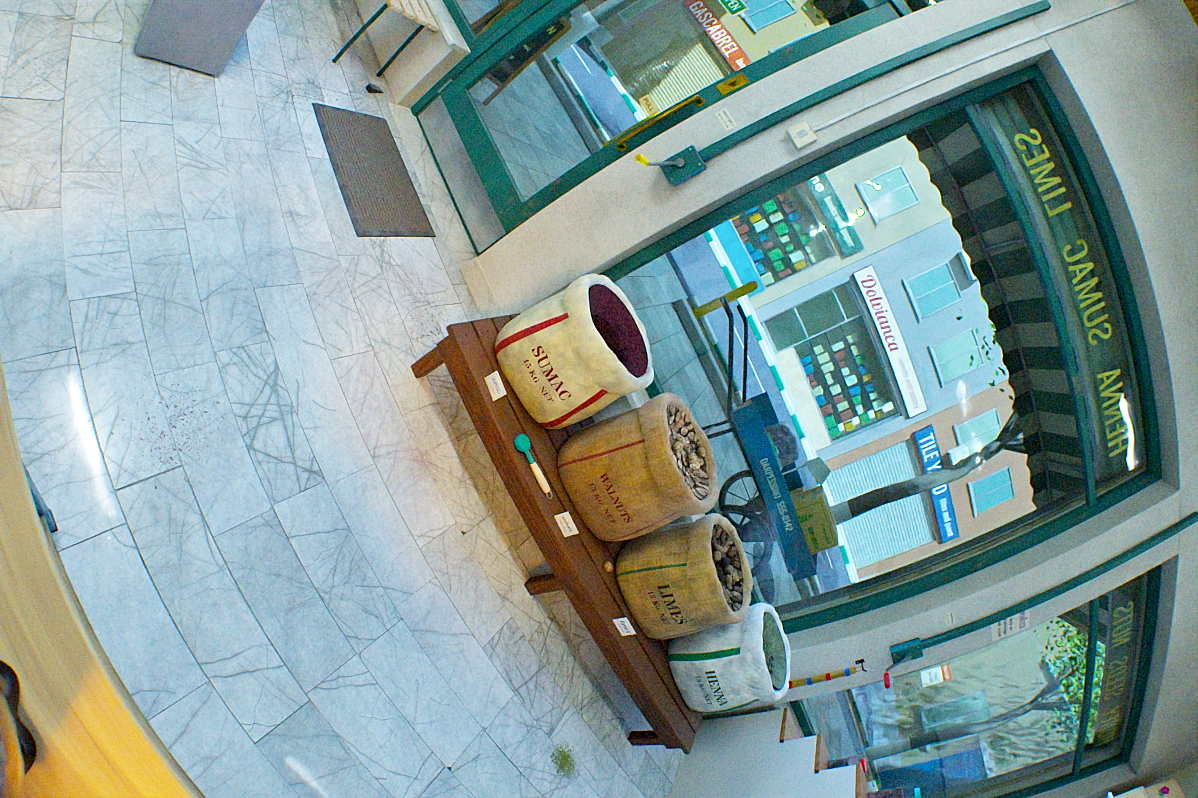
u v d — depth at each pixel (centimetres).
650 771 155.5
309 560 92.7
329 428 112.7
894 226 1001.7
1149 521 98.5
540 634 146.9
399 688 96.0
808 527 255.0
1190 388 83.8
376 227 154.1
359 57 176.1
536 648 142.3
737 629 148.5
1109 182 89.5
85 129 59.0
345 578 99.0
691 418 159.1
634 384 135.0
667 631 143.9
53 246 52.3
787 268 1285.0
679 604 137.4
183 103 88.2
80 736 9.6
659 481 130.1
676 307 467.4
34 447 43.7
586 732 140.3
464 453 154.6
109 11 61.0
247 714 61.9
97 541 50.6
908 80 110.4
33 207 47.4
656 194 155.2
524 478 134.6
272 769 59.3
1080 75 80.4
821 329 1287.0
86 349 57.9
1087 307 122.9
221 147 100.3
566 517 136.8
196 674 57.3
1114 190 88.7
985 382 983.4
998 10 86.8
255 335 100.3
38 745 7.5
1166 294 83.9
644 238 160.8
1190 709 84.8
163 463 69.0
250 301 101.4
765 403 318.9
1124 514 106.9
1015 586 129.7
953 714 609.1
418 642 107.9
